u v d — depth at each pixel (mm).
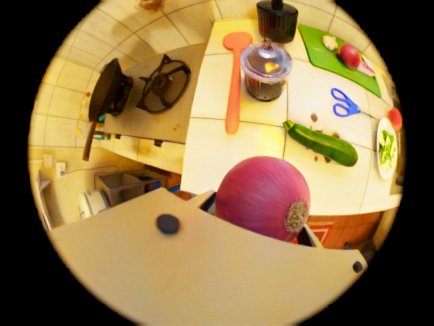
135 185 801
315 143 188
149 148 522
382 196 115
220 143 280
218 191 83
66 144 408
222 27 282
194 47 357
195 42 431
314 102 216
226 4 206
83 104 463
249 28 256
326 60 184
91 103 403
